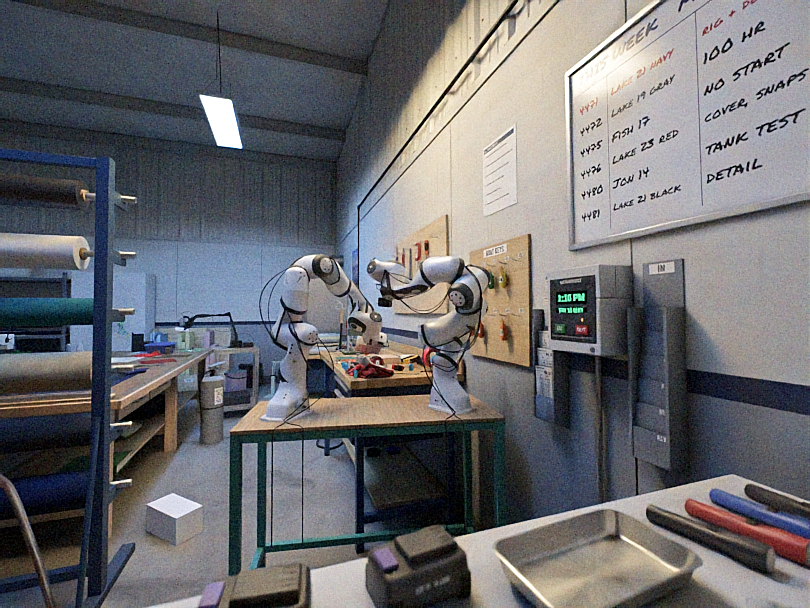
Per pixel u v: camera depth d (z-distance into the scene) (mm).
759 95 807
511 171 1670
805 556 493
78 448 2655
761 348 804
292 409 1492
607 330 1065
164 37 3936
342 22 3778
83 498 1662
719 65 881
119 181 5774
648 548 515
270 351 6417
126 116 5201
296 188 6630
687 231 951
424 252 2611
